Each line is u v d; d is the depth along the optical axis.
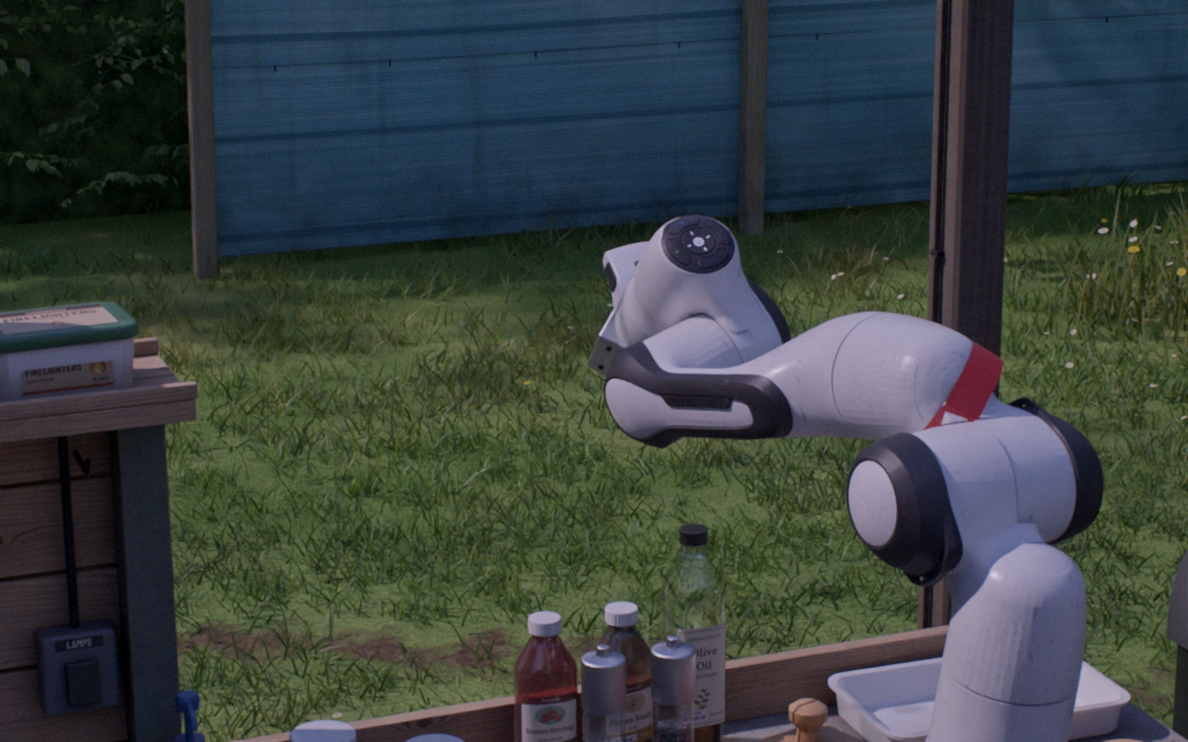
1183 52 11.536
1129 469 7.722
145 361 2.573
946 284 3.021
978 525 1.967
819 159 11.097
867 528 1.984
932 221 3.036
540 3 10.517
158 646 2.614
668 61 10.757
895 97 11.135
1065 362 8.680
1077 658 1.972
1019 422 2.032
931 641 3.037
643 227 10.993
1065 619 1.949
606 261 2.483
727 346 2.313
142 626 2.601
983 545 1.969
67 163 11.039
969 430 2.004
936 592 3.128
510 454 7.730
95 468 2.592
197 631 6.535
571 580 6.833
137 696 2.619
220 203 10.287
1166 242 9.744
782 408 2.149
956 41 2.936
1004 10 2.932
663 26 10.709
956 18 2.931
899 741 2.821
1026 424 2.031
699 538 2.801
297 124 10.294
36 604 2.607
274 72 10.214
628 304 2.416
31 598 2.603
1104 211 11.108
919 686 3.014
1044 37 11.330
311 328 9.333
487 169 10.628
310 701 6.060
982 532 1.970
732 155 10.957
